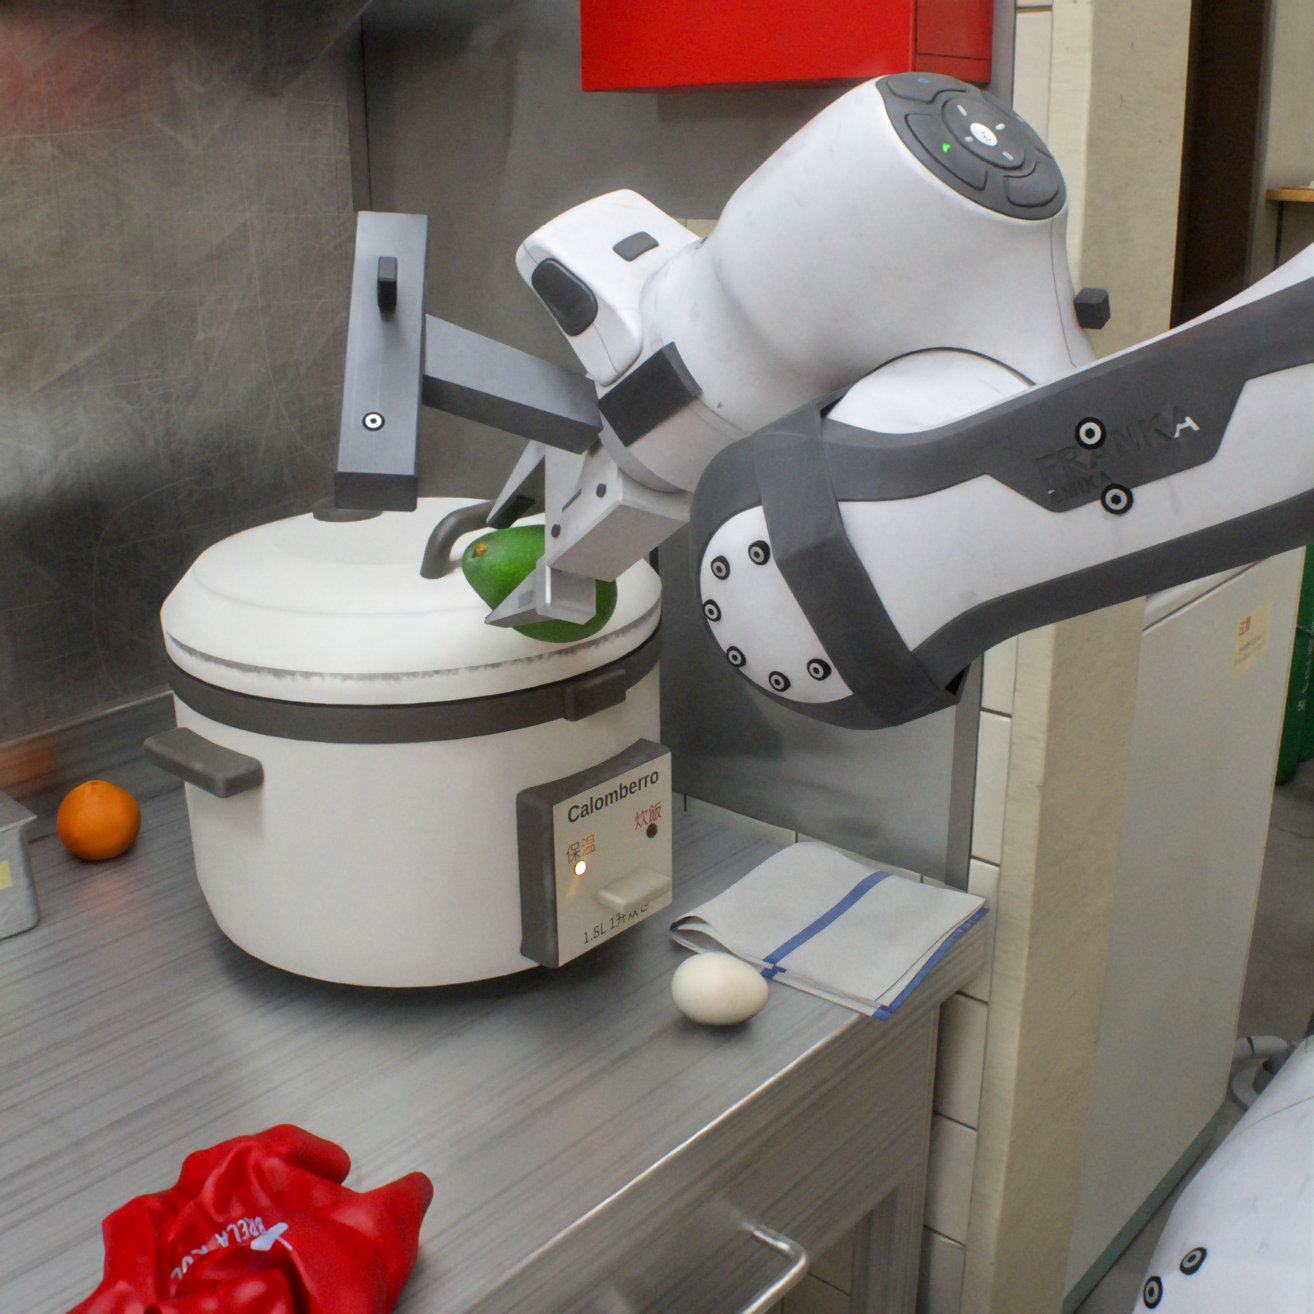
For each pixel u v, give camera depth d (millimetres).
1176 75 840
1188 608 1388
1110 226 810
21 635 1022
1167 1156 1732
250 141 1078
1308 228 2893
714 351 521
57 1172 690
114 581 1070
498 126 1065
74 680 1061
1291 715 2934
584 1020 818
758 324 499
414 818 778
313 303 1152
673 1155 706
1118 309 838
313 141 1120
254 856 810
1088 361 486
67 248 989
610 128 995
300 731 765
